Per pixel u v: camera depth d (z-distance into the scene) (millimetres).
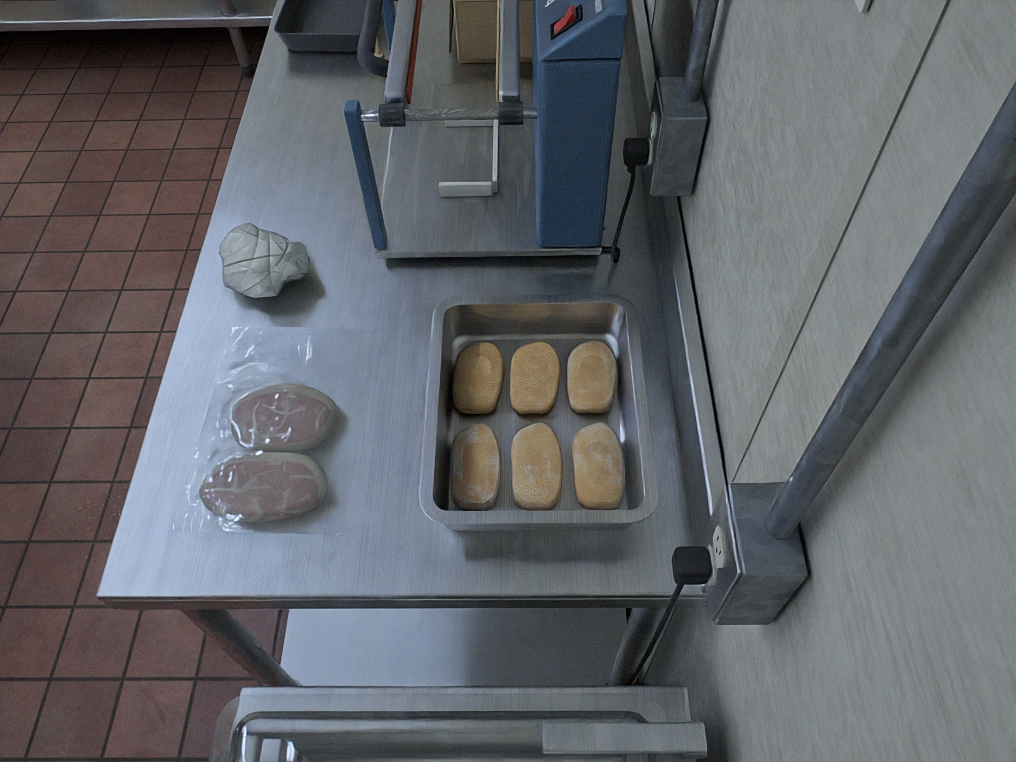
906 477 458
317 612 1553
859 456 522
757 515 633
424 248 1158
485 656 1497
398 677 1479
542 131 981
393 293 1144
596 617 1535
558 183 1048
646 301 1125
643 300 1126
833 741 571
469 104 1346
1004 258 362
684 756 807
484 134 1300
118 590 901
